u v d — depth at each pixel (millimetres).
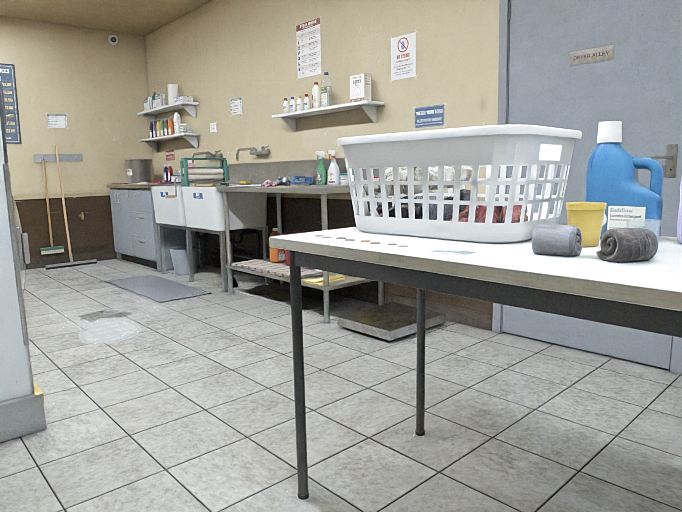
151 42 6194
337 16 3855
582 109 2649
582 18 2589
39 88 5597
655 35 2359
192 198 4549
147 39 6266
